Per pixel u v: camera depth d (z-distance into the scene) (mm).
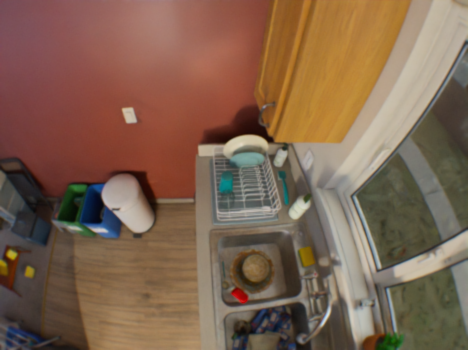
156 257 1669
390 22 330
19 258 1369
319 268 845
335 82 509
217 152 1173
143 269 1586
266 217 1013
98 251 1627
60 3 512
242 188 1117
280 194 1108
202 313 714
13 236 1500
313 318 640
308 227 986
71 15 580
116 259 1608
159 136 1286
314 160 970
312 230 948
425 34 276
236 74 976
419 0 233
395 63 403
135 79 933
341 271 663
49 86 838
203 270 834
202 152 1217
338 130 677
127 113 1084
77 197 1657
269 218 1010
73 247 1604
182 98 1070
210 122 1232
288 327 767
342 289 670
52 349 748
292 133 678
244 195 1063
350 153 684
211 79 990
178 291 1499
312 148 986
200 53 867
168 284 1528
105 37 719
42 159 1312
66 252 1557
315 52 435
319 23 370
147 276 1551
